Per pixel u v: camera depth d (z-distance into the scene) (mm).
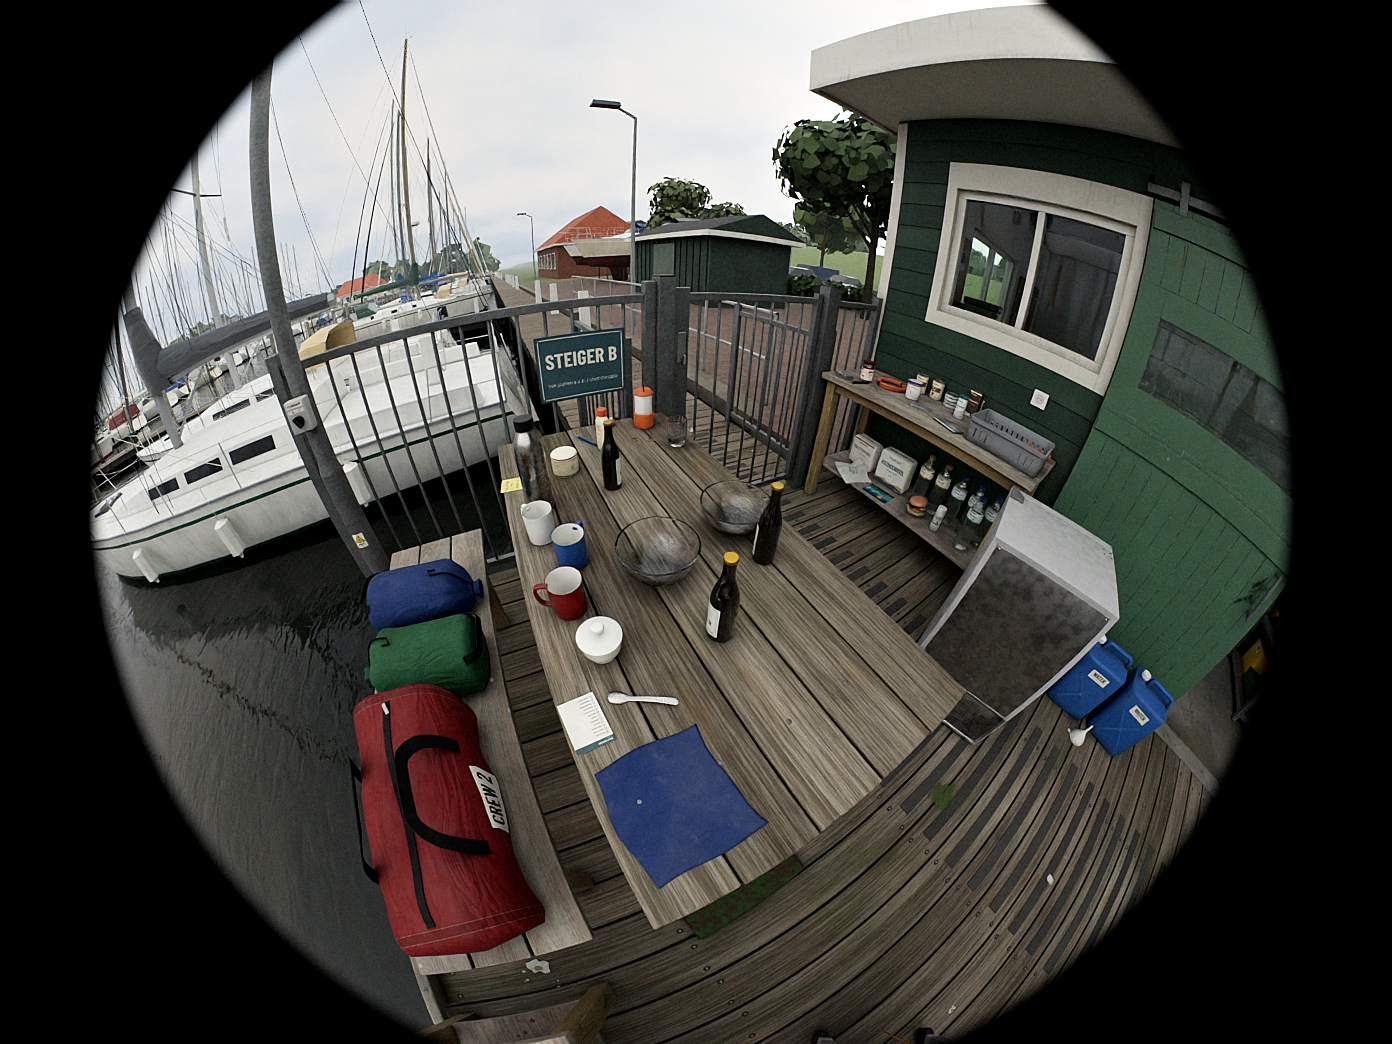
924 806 930
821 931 628
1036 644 824
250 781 1041
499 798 582
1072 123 629
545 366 1387
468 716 708
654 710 616
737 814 465
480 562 1275
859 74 1008
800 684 665
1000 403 1604
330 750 1529
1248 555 444
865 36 850
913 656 704
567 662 684
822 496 2531
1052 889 499
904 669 679
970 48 560
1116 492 1073
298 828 995
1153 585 912
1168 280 594
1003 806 847
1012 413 1554
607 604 812
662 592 851
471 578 1117
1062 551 822
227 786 893
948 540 1789
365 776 445
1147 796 581
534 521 900
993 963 366
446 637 812
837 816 452
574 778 1052
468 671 791
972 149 1147
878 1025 312
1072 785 808
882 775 502
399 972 574
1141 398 878
